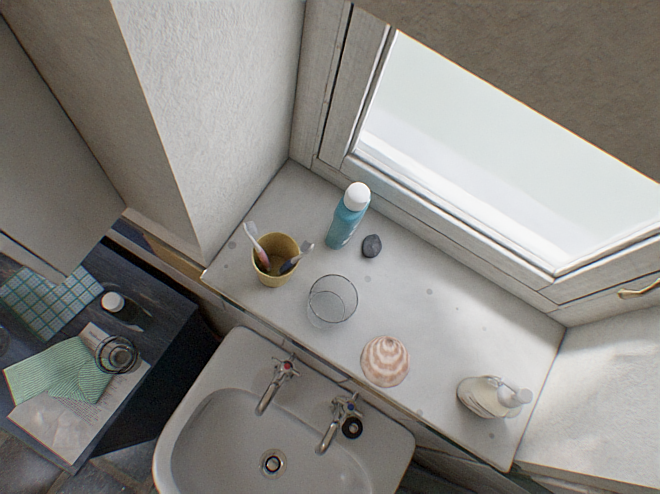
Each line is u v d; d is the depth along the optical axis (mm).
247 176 760
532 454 771
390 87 648
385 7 190
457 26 180
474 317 876
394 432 1116
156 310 1127
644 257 623
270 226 876
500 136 615
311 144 837
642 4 141
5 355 1054
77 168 605
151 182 587
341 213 745
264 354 1130
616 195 593
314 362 1046
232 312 1086
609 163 558
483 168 683
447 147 687
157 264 1094
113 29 322
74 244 698
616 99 170
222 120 549
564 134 558
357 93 658
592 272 710
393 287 873
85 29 343
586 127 186
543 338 882
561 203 657
